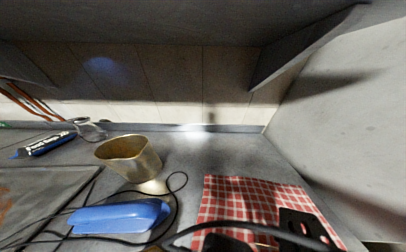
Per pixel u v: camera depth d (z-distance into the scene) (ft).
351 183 0.706
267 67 0.874
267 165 1.130
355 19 0.384
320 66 0.922
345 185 0.736
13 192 0.822
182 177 0.979
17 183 0.887
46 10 0.449
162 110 1.511
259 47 0.991
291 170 1.077
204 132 1.733
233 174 1.020
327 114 0.858
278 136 1.423
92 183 0.908
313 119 0.968
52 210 0.684
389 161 0.564
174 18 0.490
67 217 0.695
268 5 0.383
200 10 0.423
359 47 0.689
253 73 1.134
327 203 0.839
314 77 0.971
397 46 0.551
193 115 1.572
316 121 0.941
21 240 0.561
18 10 0.454
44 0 0.384
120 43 0.951
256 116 1.578
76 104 1.448
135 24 0.562
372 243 2.069
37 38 0.857
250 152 1.313
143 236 0.622
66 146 1.342
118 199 0.799
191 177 0.981
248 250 0.318
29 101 1.313
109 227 0.582
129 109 1.502
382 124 0.590
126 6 0.408
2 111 1.539
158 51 1.017
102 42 0.932
